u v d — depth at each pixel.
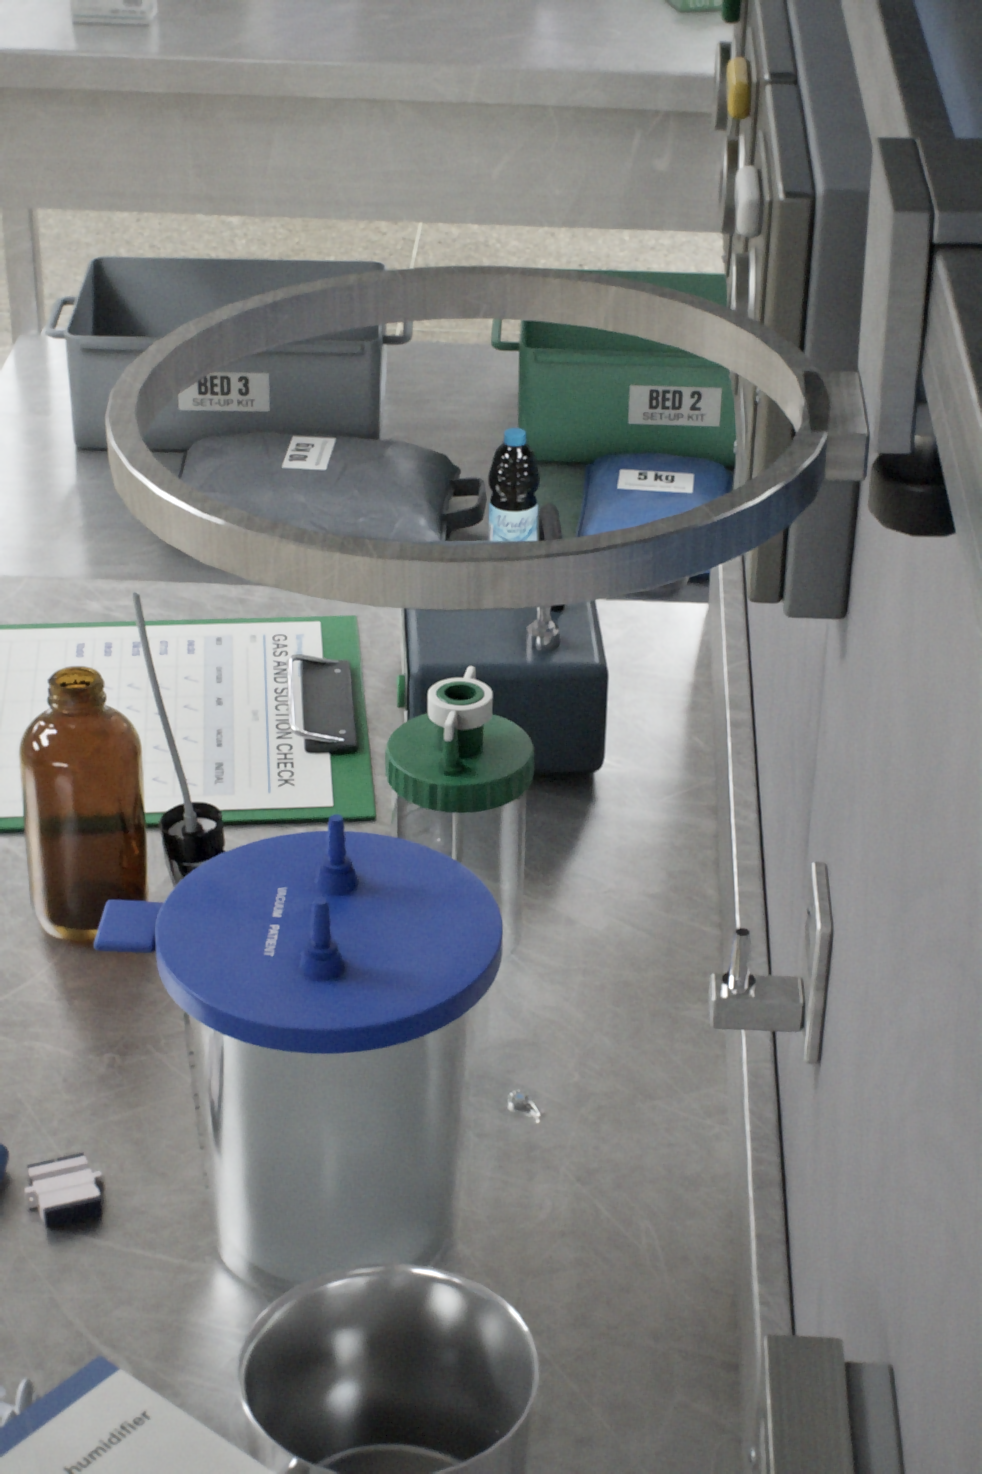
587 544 0.458
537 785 1.489
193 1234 1.167
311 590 0.462
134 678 1.574
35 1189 1.174
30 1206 1.177
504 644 1.474
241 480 3.042
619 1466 1.055
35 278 3.559
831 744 0.976
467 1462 0.916
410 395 3.452
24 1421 0.844
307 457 3.080
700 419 3.244
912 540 0.755
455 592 0.456
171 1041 1.284
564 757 1.481
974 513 0.408
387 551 0.456
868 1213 0.795
